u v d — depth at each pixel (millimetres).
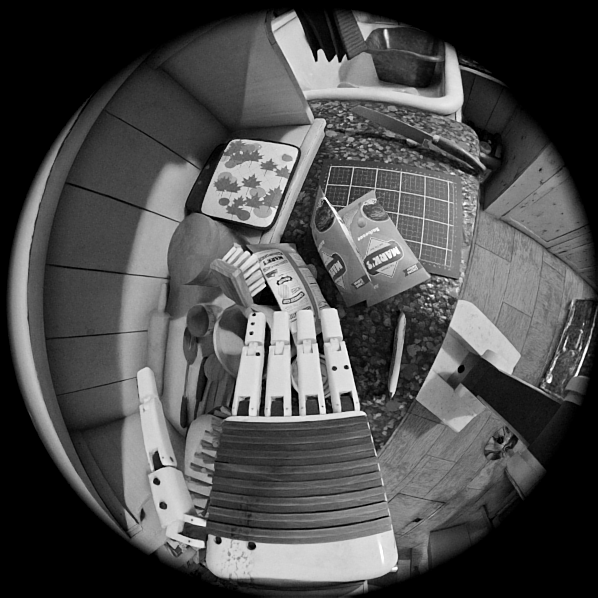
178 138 290
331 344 136
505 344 597
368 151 333
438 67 312
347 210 324
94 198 198
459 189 269
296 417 88
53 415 66
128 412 389
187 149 326
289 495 54
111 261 282
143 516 188
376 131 324
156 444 74
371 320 334
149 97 173
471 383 457
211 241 248
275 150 305
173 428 451
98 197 205
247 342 139
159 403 105
